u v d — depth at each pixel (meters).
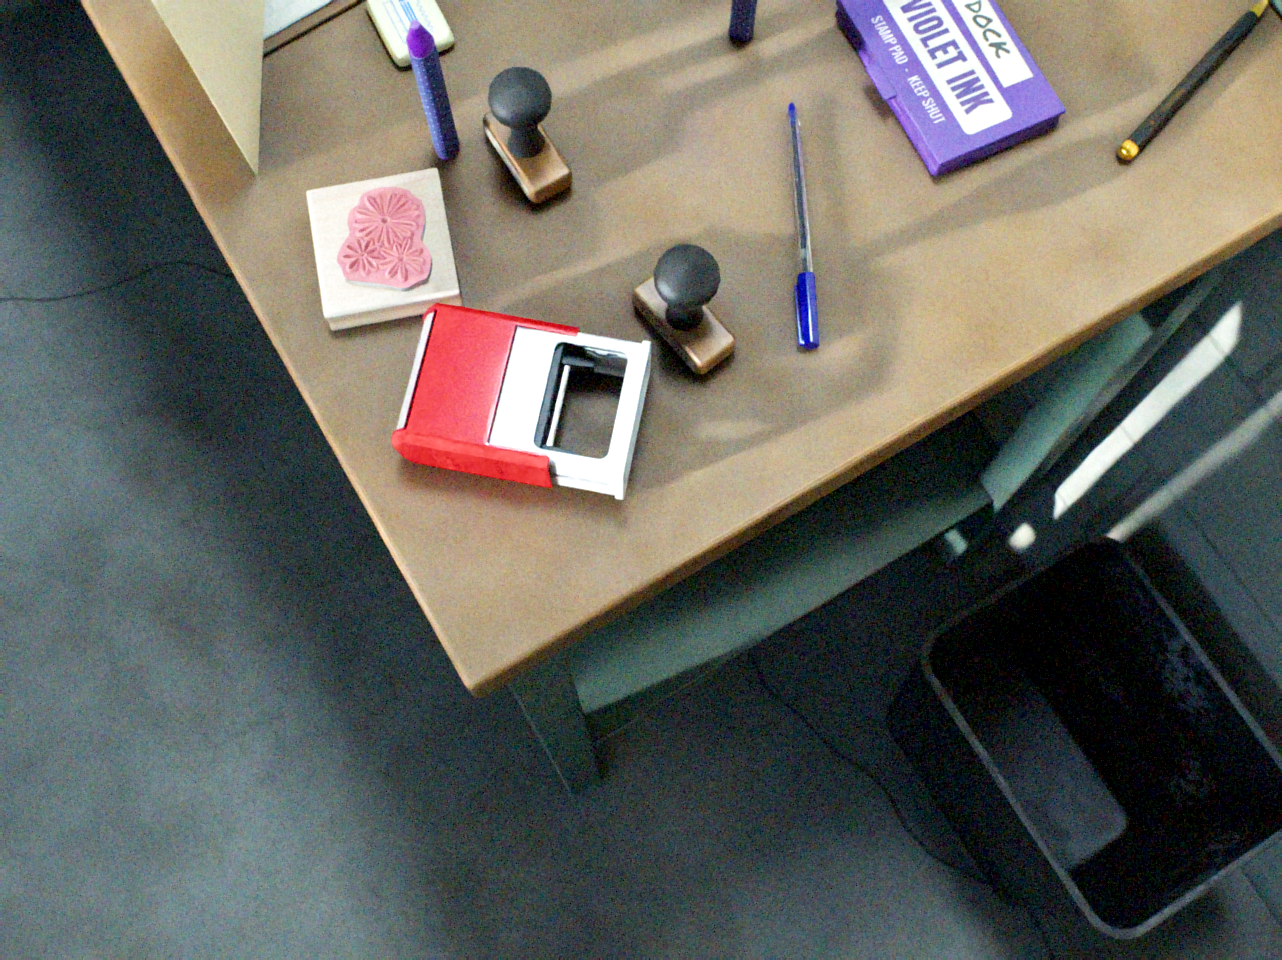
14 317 1.723
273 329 0.713
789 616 1.352
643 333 0.712
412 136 0.749
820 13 0.774
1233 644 1.264
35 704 1.570
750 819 1.529
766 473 0.688
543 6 0.776
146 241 1.756
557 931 1.492
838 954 1.484
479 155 0.745
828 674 1.580
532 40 0.768
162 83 0.760
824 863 1.514
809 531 1.379
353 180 0.741
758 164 0.743
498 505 0.683
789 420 0.697
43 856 1.517
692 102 0.756
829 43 0.768
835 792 1.538
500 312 0.716
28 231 1.761
